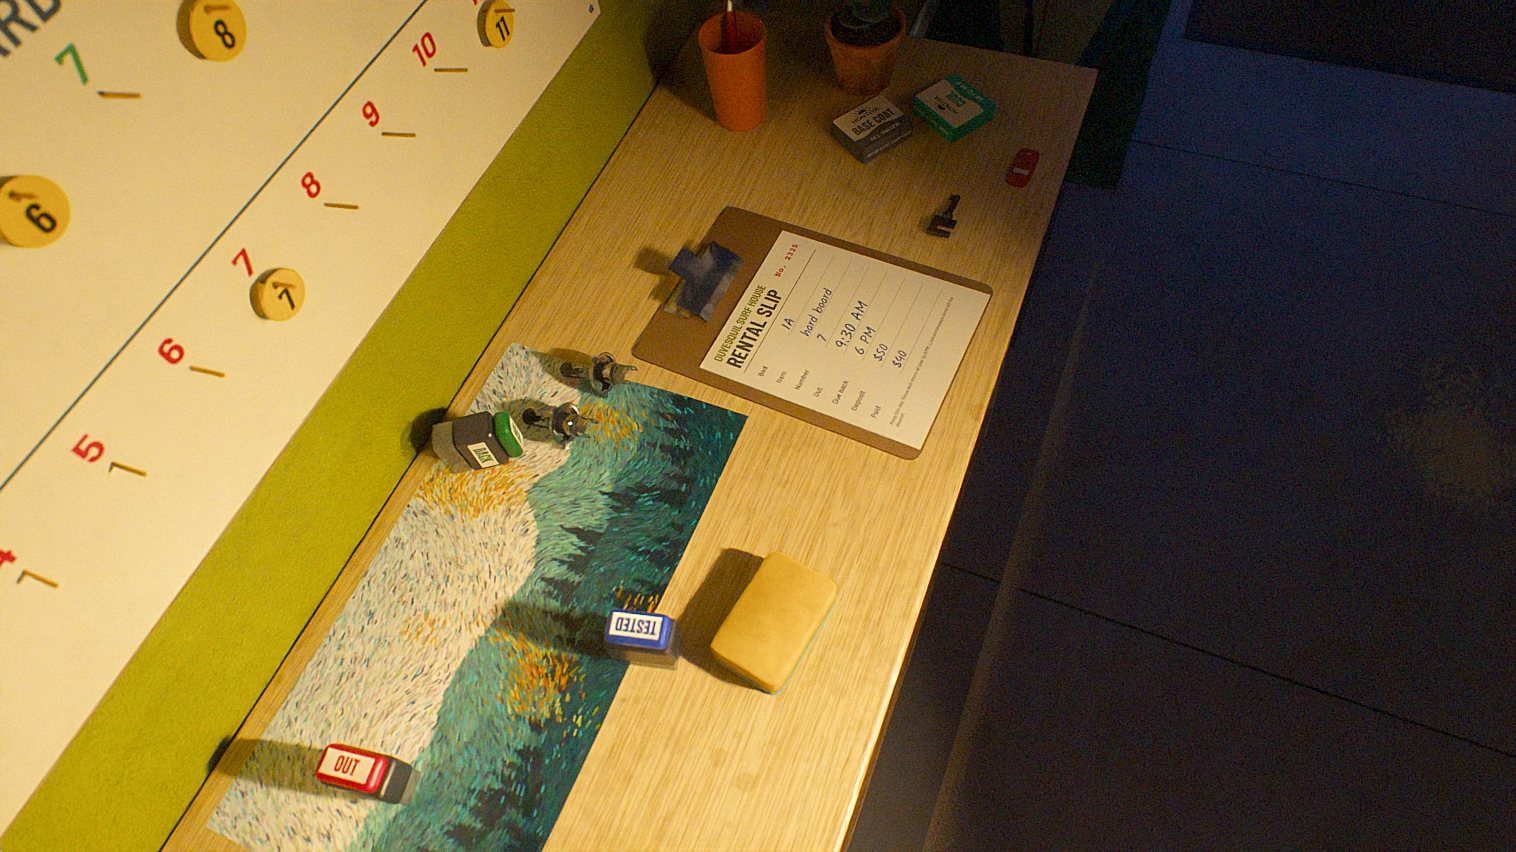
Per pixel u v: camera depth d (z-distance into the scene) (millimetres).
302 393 750
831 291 988
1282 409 1863
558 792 759
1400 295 1972
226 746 809
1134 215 2152
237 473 711
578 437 931
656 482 896
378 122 741
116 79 538
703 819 739
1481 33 2335
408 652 833
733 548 854
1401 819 1479
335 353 772
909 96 1135
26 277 524
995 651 1674
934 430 896
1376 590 1664
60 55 506
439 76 791
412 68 759
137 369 606
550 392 962
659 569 850
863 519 856
